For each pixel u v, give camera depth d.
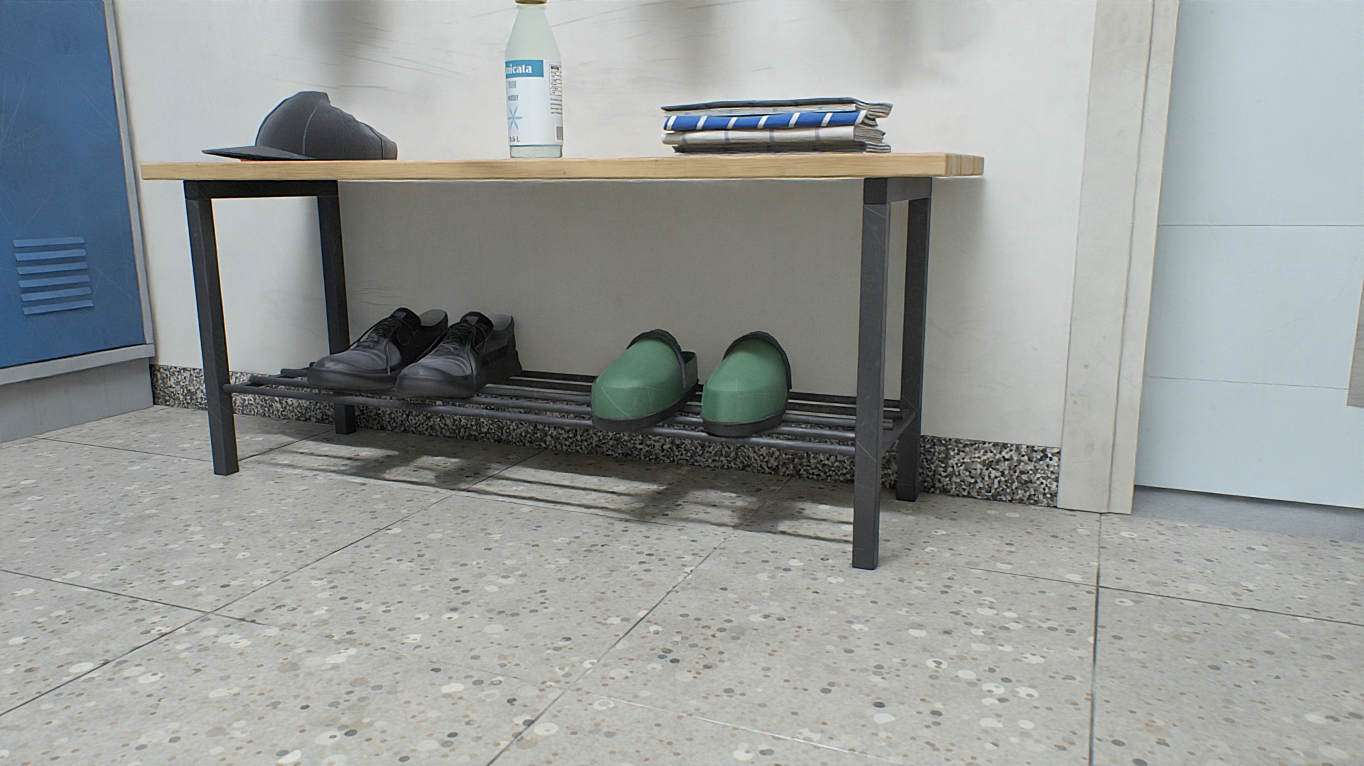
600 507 1.328
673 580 1.087
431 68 1.573
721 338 1.465
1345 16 1.195
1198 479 1.349
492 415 1.284
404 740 0.785
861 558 1.111
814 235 1.381
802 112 1.103
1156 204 1.206
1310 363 1.273
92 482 1.460
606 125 1.473
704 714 0.817
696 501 1.349
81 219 1.754
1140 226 1.217
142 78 1.814
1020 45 1.235
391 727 0.803
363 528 1.256
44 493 1.412
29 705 0.847
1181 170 1.288
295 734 0.796
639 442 1.541
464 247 1.612
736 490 1.395
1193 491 1.369
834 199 1.361
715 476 1.460
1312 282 1.256
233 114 1.748
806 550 1.171
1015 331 1.300
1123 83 1.189
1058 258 1.263
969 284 1.312
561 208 1.529
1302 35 1.214
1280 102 1.234
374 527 1.259
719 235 1.436
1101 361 1.255
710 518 1.282
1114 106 1.197
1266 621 0.985
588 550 1.175
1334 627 0.973
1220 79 1.254
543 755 0.762
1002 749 0.767
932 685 0.862
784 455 1.450
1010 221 1.277
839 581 1.081
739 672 0.885
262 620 1.000
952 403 1.349
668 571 1.111
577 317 1.554
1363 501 1.280
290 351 1.800
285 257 1.763
